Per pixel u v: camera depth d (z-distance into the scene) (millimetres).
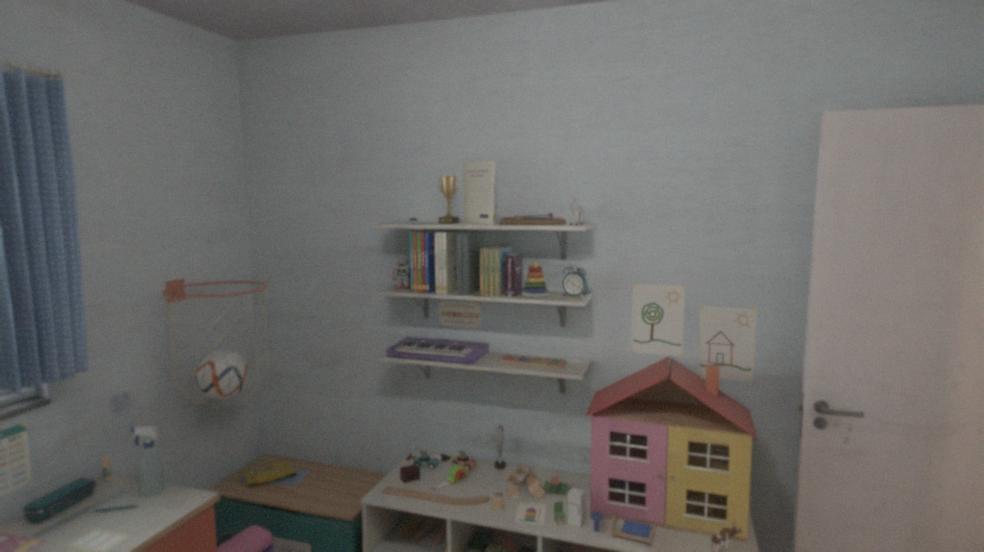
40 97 1889
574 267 2509
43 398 2099
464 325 2707
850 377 2083
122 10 2328
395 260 2779
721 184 2284
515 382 2663
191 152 2665
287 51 2820
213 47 2769
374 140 2734
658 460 2151
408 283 2640
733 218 2285
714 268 2330
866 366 2064
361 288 2858
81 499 2105
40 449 2094
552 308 2563
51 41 2079
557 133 2460
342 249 2864
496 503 2302
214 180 2800
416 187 2697
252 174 2975
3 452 1982
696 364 2399
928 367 2012
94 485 2146
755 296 2296
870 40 2076
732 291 2320
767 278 2274
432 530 2608
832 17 2102
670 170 2336
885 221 1992
